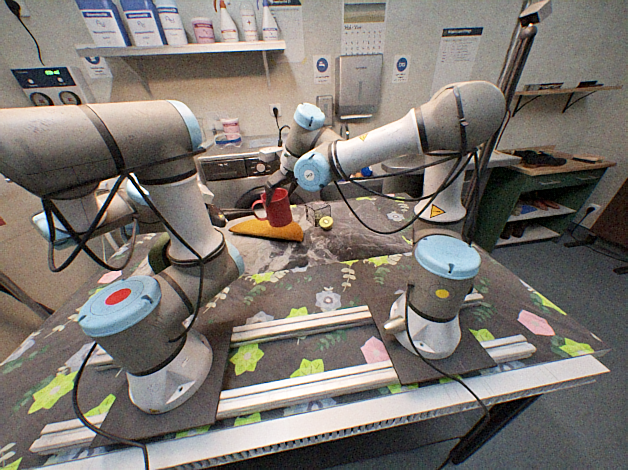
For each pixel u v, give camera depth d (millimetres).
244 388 375
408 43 1446
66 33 1189
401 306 419
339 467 922
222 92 1431
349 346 456
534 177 1641
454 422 854
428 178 392
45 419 378
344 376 386
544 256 1948
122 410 353
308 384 379
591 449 926
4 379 438
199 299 330
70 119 198
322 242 777
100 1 1023
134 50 1046
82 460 333
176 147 269
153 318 299
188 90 1399
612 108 1844
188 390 356
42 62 1201
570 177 1694
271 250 753
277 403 362
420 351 392
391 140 296
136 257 765
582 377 392
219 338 450
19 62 1219
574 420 1007
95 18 1046
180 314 330
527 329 466
